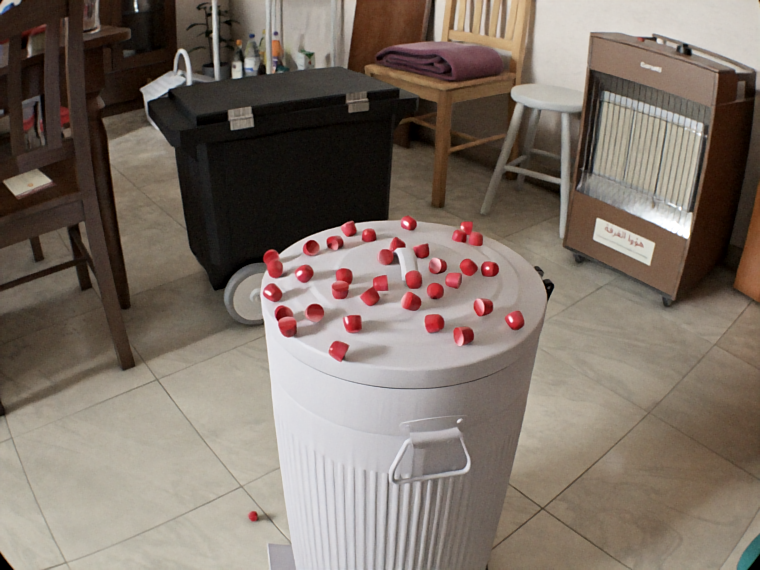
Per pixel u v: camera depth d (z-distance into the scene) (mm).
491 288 663
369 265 694
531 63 2319
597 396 1372
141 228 2083
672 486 1115
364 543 705
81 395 1322
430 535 697
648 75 1470
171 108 1425
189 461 1176
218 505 1084
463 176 2551
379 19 2794
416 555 714
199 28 3909
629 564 957
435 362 568
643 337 1576
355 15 2914
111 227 1508
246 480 1144
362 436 613
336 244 726
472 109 2644
